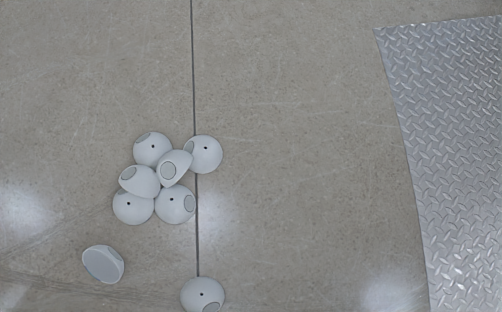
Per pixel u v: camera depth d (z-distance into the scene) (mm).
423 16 1284
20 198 937
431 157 962
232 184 969
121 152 1027
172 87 1148
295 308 756
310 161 998
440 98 1069
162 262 846
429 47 1185
